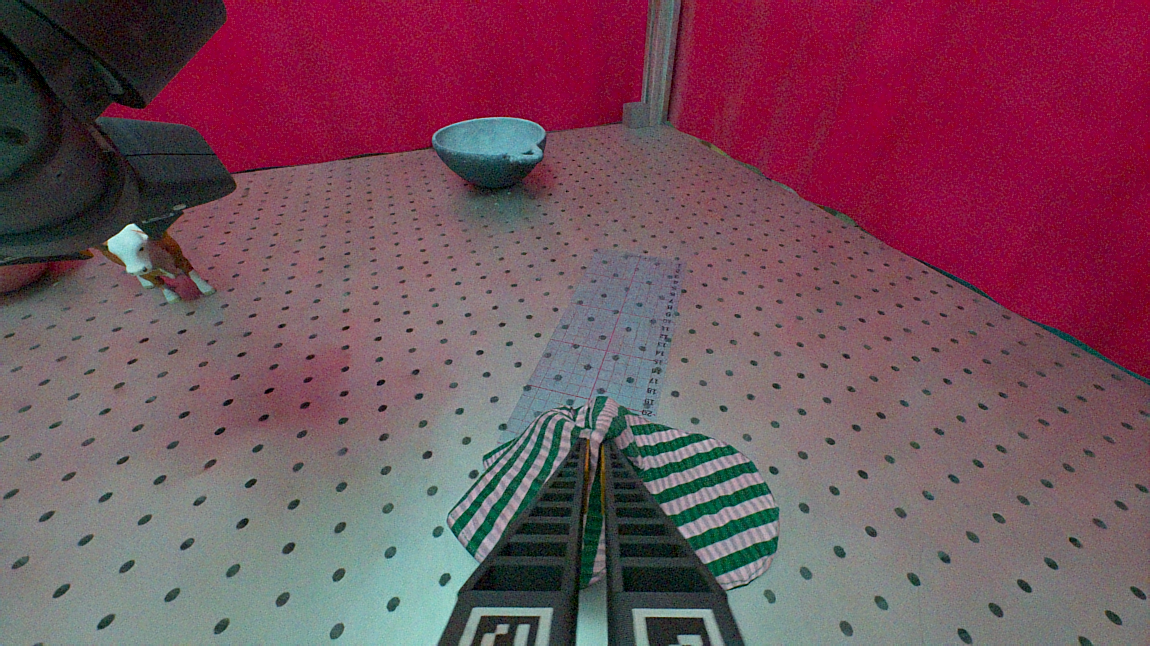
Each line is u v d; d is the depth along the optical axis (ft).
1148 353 0.991
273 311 1.158
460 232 1.500
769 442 0.861
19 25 0.345
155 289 1.226
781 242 1.472
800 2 1.560
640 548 0.293
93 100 0.426
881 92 1.376
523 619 0.216
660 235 1.501
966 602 0.652
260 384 0.963
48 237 0.472
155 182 0.596
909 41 1.266
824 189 1.661
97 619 0.625
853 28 1.398
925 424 0.900
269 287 1.240
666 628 0.211
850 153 1.531
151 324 1.112
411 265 1.337
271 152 1.895
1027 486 0.797
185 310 1.157
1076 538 0.728
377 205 1.653
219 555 0.691
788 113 1.710
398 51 1.849
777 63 1.719
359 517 0.738
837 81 1.491
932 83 1.237
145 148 0.594
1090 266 1.032
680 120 2.368
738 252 1.419
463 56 1.950
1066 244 1.053
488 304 1.192
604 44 2.198
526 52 2.074
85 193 0.457
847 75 1.434
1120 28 0.898
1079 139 1.001
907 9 1.238
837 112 1.501
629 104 2.405
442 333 1.098
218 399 0.929
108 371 0.988
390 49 1.828
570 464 0.456
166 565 0.680
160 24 0.417
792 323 1.144
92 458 0.820
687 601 0.231
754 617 0.633
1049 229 1.086
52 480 0.786
